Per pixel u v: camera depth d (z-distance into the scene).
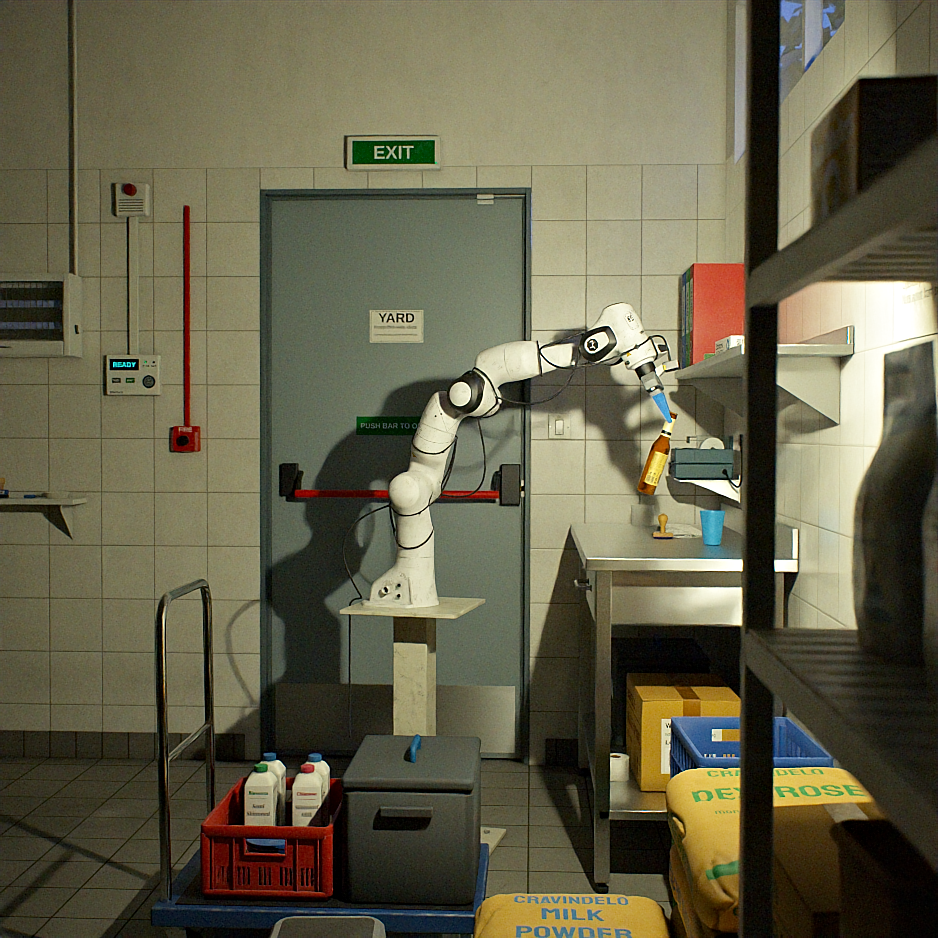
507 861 3.522
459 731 4.608
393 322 4.583
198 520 4.582
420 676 3.541
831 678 1.042
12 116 4.579
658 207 4.466
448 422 3.511
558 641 4.525
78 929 3.032
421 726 3.544
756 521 1.314
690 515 4.488
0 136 4.584
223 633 4.588
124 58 4.552
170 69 4.545
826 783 2.382
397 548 3.565
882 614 1.131
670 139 4.458
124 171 4.563
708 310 3.580
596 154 4.473
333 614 4.623
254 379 4.558
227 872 2.922
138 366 4.545
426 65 4.496
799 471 3.198
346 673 4.626
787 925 1.604
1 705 4.639
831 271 1.009
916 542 1.099
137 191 4.522
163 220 4.560
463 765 2.856
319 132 4.522
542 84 4.476
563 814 3.956
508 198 4.532
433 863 2.749
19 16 4.569
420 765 2.855
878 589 1.136
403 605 3.504
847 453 2.712
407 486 3.459
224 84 4.536
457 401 3.417
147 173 4.559
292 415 4.611
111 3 4.550
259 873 2.814
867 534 1.156
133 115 4.556
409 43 4.497
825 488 2.914
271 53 4.524
